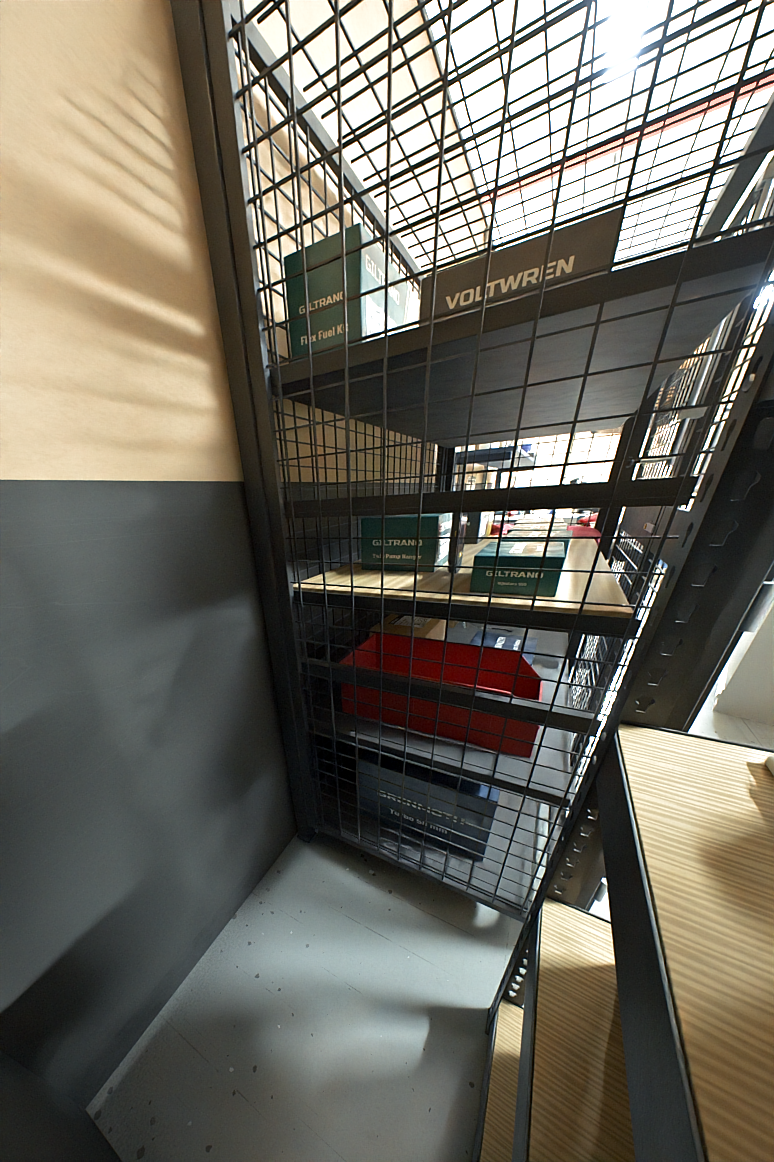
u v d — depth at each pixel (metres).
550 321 0.380
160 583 0.533
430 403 0.442
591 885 0.632
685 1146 0.127
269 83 0.484
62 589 0.425
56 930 0.504
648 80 2.382
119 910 0.589
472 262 0.430
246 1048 0.669
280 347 0.642
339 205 0.402
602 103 2.504
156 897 0.654
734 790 0.262
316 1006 0.718
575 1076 0.340
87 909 0.539
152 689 0.558
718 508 0.252
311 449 0.711
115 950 0.599
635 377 0.609
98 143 0.372
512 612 0.513
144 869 0.617
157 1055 0.667
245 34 0.376
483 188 3.138
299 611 0.787
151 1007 0.701
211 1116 0.597
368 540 0.779
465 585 0.629
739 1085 0.136
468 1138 0.562
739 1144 0.124
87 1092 0.609
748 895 0.196
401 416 0.800
